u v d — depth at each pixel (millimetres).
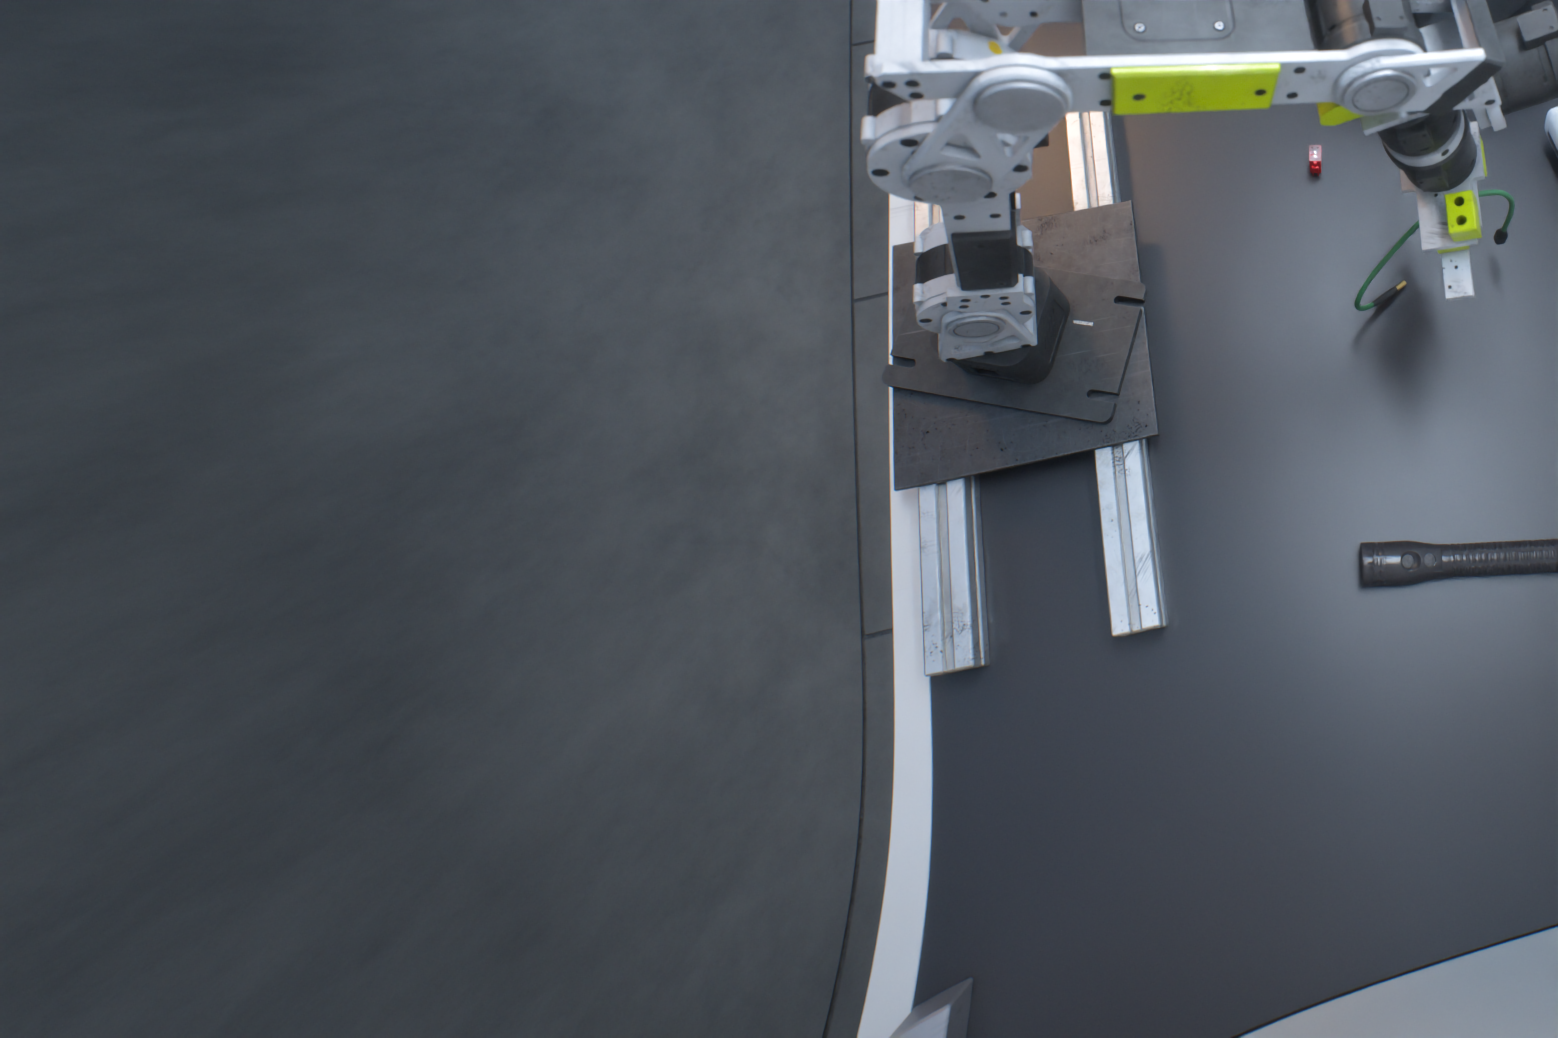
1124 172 946
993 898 675
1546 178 952
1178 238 915
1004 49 500
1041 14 477
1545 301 892
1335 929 669
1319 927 669
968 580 736
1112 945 664
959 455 773
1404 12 488
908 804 701
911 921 673
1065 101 439
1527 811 704
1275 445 827
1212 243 913
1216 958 661
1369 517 801
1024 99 426
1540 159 961
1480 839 695
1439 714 734
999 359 735
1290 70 467
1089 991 654
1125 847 689
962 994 642
